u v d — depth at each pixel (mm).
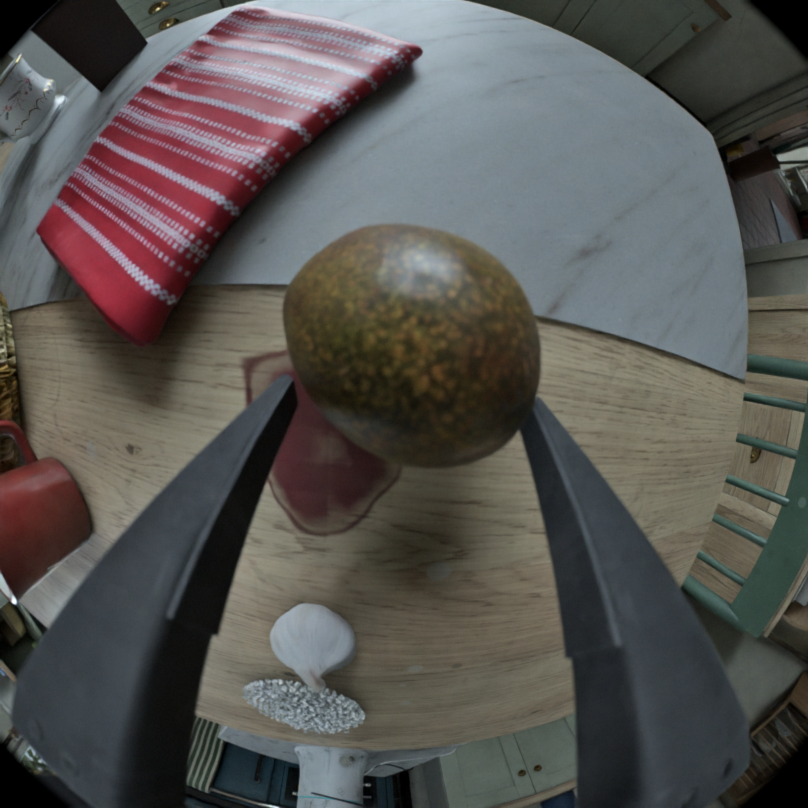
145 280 96
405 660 164
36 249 91
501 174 121
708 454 165
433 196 121
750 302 602
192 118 89
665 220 131
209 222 100
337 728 160
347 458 137
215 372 126
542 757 537
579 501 60
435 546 149
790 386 444
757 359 229
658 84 601
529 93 112
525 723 211
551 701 203
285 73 91
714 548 688
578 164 122
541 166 122
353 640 128
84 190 82
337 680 164
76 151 81
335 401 68
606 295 135
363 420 66
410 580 151
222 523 53
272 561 143
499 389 59
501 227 126
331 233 120
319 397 73
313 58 90
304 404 132
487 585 157
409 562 149
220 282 118
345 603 151
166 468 130
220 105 90
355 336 59
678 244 135
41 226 71
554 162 122
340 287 63
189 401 127
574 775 393
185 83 81
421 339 57
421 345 57
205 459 61
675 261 136
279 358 128
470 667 172
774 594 121
